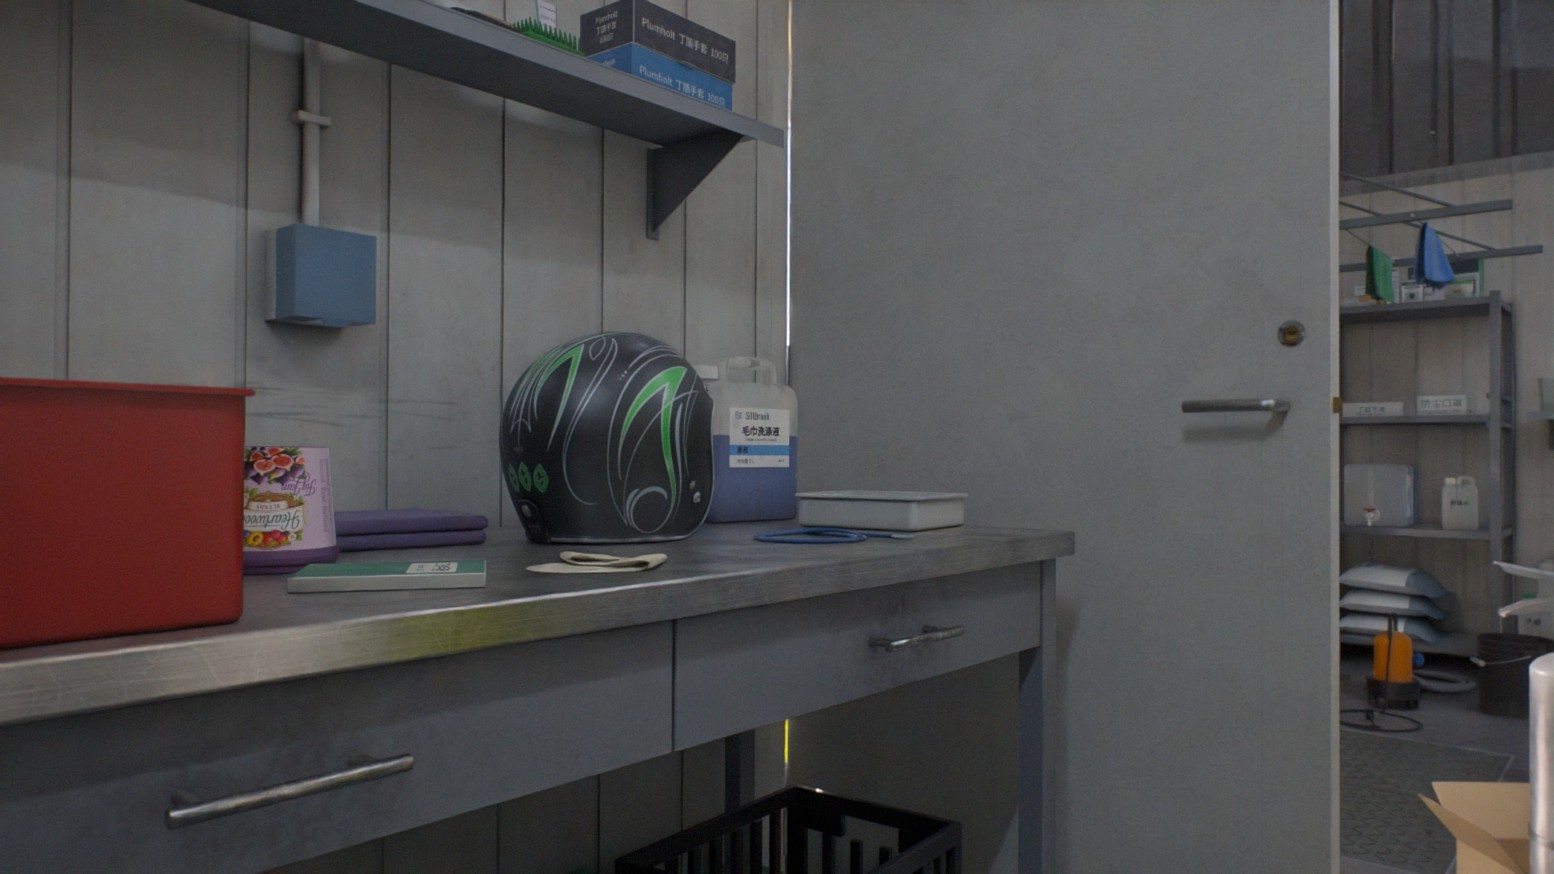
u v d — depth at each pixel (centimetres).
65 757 59.5
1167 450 159.0
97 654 58.6
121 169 121.0
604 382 123.6
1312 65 145.9
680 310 189.0
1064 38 171.2
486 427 157.8
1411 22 521.6
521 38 134.1
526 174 163.4
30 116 114.4
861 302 198.8
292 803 69.1
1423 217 358.0
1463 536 446.2
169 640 61.6
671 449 126.4
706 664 98.4
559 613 82.6
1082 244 168.7
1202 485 155.4
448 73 147.0
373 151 144.3
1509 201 342.4
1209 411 149.3
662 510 127.5
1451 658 486.8
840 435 201.8
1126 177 163.9
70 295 117.2
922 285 189.5
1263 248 150.0
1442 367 492.5
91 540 61.0
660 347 132.2
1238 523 151.9
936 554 124.3
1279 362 148.4
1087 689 167.2
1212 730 154.0
